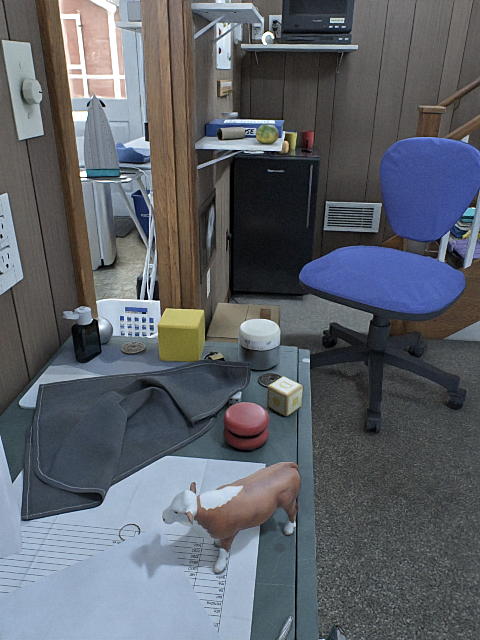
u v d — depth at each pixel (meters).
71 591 0.423
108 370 0.731
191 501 0.413
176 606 0.412
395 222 2.167
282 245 2.929
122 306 2.385
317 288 1.894
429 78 2.946
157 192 1.749
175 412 0.630
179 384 0.678
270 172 2.756
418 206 2.077
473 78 2.923
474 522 1.558
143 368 0.737
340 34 2.558
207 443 0.595
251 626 0.399
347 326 2.759
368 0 2.812
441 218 2.042
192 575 0.438
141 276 2.739
